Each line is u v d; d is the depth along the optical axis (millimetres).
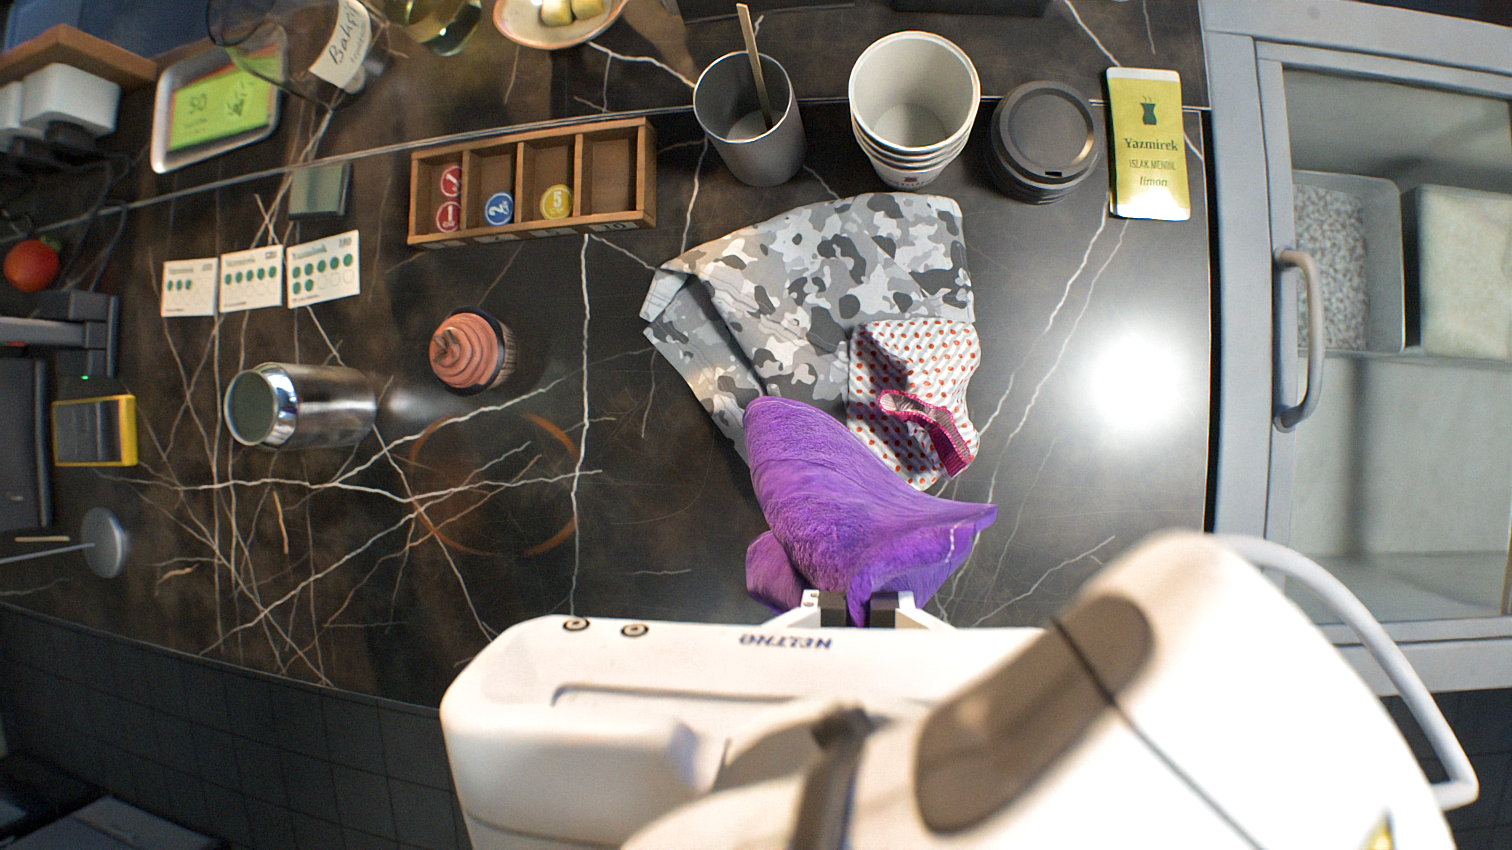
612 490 512
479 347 470
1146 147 424
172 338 584
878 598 230
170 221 579
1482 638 431
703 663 174
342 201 530
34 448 608
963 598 475
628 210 491
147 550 607
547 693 159
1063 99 402
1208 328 436
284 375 444
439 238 494
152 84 578
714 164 485
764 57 388
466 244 512
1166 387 443
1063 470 459
